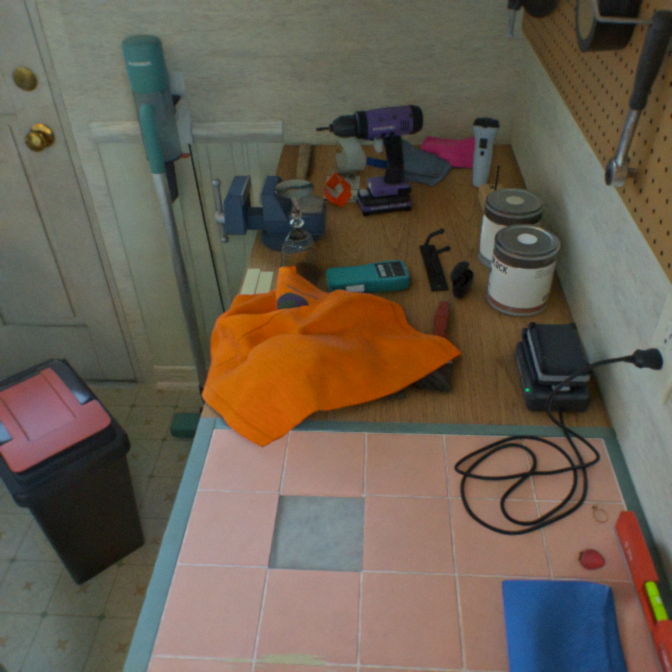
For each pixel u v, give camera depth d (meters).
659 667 0.683
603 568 0.775
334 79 1.678
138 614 1.702
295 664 0.698
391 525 0.829
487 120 1.443
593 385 1.016
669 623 0.684
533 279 1.108
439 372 1.030
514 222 1.198
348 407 0.993
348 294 1.113
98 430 1.526
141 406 2.298
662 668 0.678
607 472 0.884
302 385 0.934
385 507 0.850
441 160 1.644
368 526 0.829
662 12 0.699
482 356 1.076
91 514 1.644
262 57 1.655
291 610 0.745
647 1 0.792
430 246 1.338
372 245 1.356
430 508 0.847
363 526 0.838
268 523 0.836
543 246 1.100
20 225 2.014
